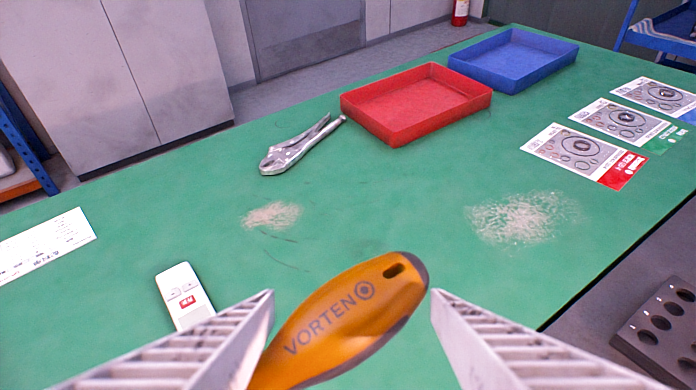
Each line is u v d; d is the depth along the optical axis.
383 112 0.915
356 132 0.863
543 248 0.597
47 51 1.754
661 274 0.551
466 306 0.150
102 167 2.179
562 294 0.537
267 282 0.580
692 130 0.797
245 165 0.797
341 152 0.811
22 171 2.056
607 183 0.694
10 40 1.664
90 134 2.026
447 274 0.572
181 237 0.658
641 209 0.645
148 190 0.755
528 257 0.586
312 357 0.148
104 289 0.587
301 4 2.803
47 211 0.727
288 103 2.681
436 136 0.834
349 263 0.597
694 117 0.829
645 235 0.621
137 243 0.653
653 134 0.793
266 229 0.660
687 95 0.895
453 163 0.762
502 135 0.822
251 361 0.135
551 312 0.518
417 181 0.729
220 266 0.607
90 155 2.078
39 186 2.016
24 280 0.609
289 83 2.905
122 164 2.233
